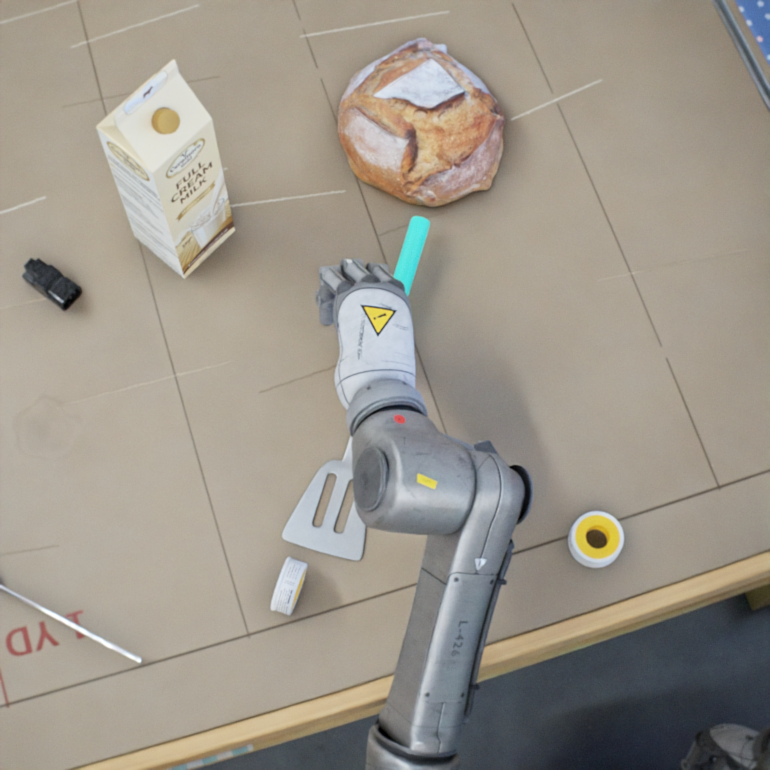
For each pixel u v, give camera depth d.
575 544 1.187
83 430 1.242
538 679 2.050
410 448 1.008
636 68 1.391
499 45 1.400
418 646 1.074
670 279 1.302
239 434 1.242
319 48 1.397
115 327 1.280
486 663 1.167
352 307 1.101
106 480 1.225
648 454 1.237
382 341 1.095
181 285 1.296
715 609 2.090
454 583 1.050
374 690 1.158
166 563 1.197
